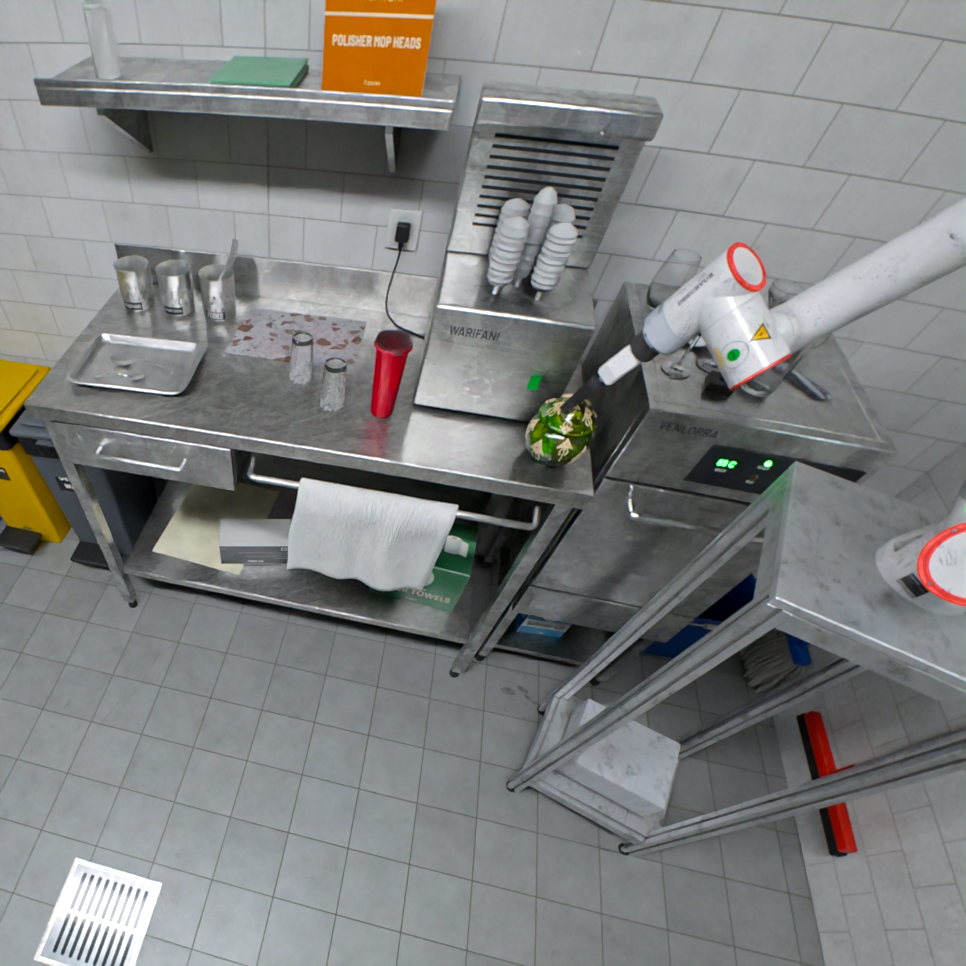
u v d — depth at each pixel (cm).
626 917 147.7
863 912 133.0
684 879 152.4
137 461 127.5
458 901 150.8
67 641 197.1
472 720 179.0
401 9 82.6
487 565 210.7
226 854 158.2
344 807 164.9
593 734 121.9
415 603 175.7
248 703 183.3
